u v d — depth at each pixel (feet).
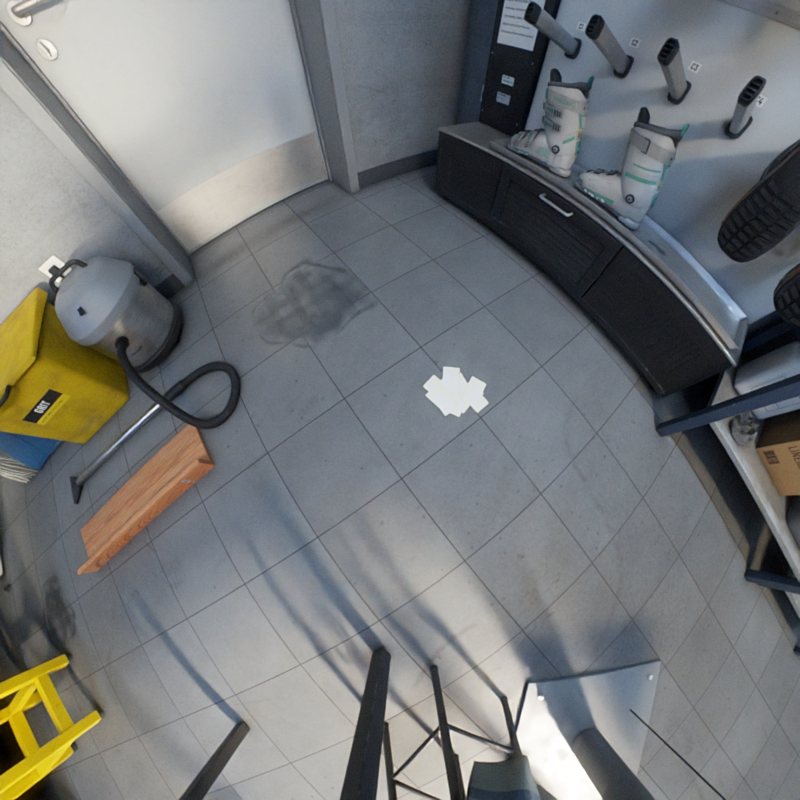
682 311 1.819
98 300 1.714
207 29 1.291
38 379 1.523
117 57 1.040
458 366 2.792
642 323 2.299
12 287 1.422
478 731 1.576
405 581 2.138
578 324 2.983
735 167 1.096
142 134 1.756
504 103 2.338
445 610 2.042
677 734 1.281
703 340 1.751
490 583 2.113
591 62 1.374
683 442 2.470
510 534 2.255
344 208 3.721
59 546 2.006
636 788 0.780
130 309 2.064
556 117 1.733
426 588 2.114
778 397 1.140
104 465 2.416
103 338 1.935
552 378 2.747
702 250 1.770
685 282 1.796
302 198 3.886
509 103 2.295
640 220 1.886
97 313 1.742
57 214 1.400
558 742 1.432
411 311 3.017
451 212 3.654
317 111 2.799
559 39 1.237
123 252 2.249
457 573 2.154
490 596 2.072
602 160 2.073
